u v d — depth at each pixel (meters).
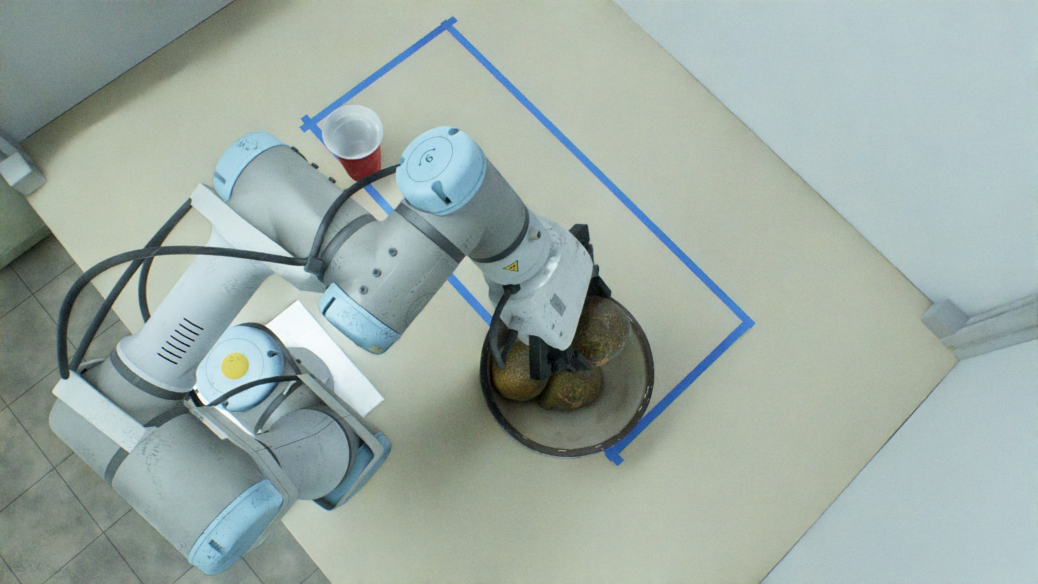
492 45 1.105
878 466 0.926
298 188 0.500
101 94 1.041
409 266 0.488
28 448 1.671
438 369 0.960
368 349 0.495
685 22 1.042
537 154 1.058
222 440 0.539
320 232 0.486
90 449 0.502
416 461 0.925
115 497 1.654
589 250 0.701
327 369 0.923
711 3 0.975
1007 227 0.842
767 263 1.033
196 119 1.039
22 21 0.877
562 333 0.639
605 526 0.917
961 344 0.996
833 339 1.007
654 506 0.928
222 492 0.497
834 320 1.015
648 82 1.104
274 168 0.503
